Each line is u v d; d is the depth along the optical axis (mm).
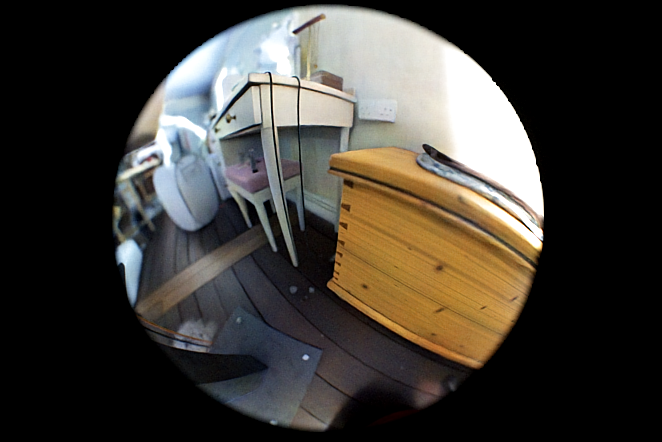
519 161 124
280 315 443
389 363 280
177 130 1772
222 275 551
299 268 596
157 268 446
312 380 246
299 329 405
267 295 508
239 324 371
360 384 228
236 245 727
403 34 138
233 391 93
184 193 592
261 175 455
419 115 320
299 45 287
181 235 737
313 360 303
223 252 672
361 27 181
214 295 454
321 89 283
